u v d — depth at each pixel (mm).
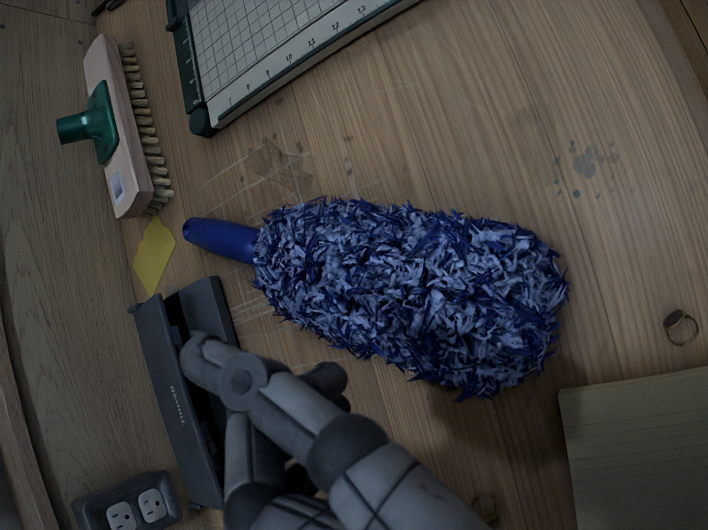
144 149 489
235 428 134
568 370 287
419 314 253
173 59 485
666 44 236
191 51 436
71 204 510
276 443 121
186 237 450
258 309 433
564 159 279
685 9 891
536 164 289
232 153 438
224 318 445
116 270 540
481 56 302
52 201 490
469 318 237
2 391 383
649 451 251
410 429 355
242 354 129
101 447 458
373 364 369
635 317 263
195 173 471
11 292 425
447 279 243
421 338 250
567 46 270
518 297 234
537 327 250
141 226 534
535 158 289
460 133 316
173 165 491
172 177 494
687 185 240
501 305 230
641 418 254
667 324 244
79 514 392
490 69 299
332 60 368
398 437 361
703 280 239
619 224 264
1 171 442
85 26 576
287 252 319
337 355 387
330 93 372
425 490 100
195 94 435
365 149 358
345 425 112
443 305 242
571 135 275
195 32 438
